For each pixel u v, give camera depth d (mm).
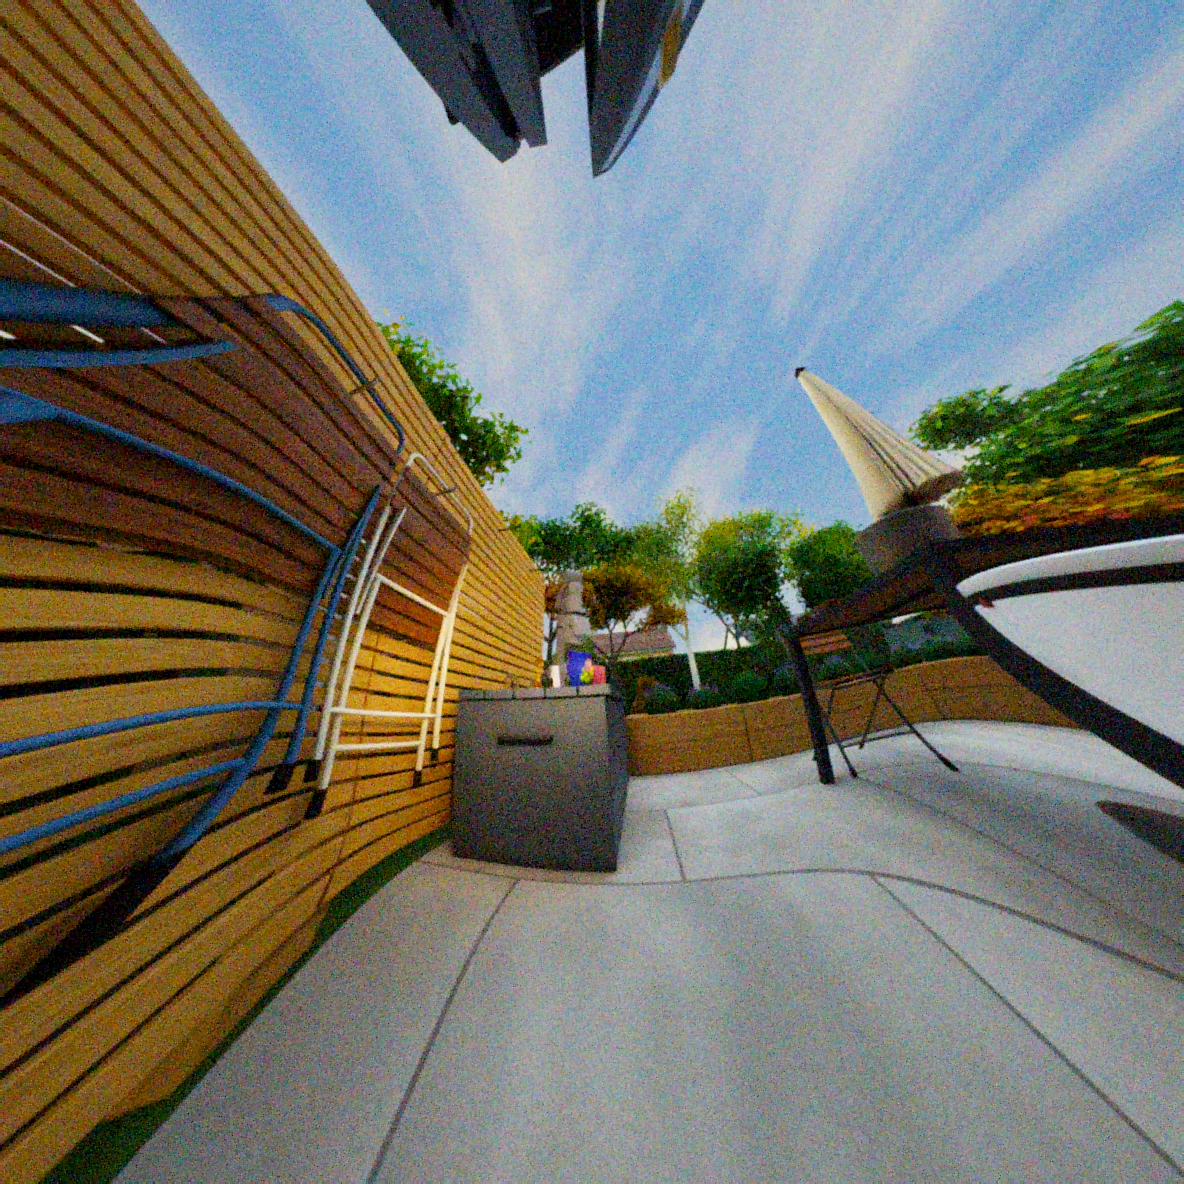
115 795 285
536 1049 292
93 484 289
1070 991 382
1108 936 452
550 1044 293
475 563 1313
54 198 329
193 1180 305
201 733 319
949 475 875
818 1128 268
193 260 384
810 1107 273
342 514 560
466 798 729
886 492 1071
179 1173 311
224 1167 303
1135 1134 315
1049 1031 348
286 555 459
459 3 289
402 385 848
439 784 800
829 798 787
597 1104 268
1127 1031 369
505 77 382
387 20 278
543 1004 316
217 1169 303
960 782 768
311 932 418
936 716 1435
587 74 563
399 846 569
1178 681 254
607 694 827
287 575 434
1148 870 584
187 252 383
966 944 392
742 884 474
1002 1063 319
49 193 329
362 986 362
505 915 434
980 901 448
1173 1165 310
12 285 269
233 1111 324
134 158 380
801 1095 276
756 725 1689
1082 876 534
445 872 561
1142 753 358
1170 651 251
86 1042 300
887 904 418
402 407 855
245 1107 322
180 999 332
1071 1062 335
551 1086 276
